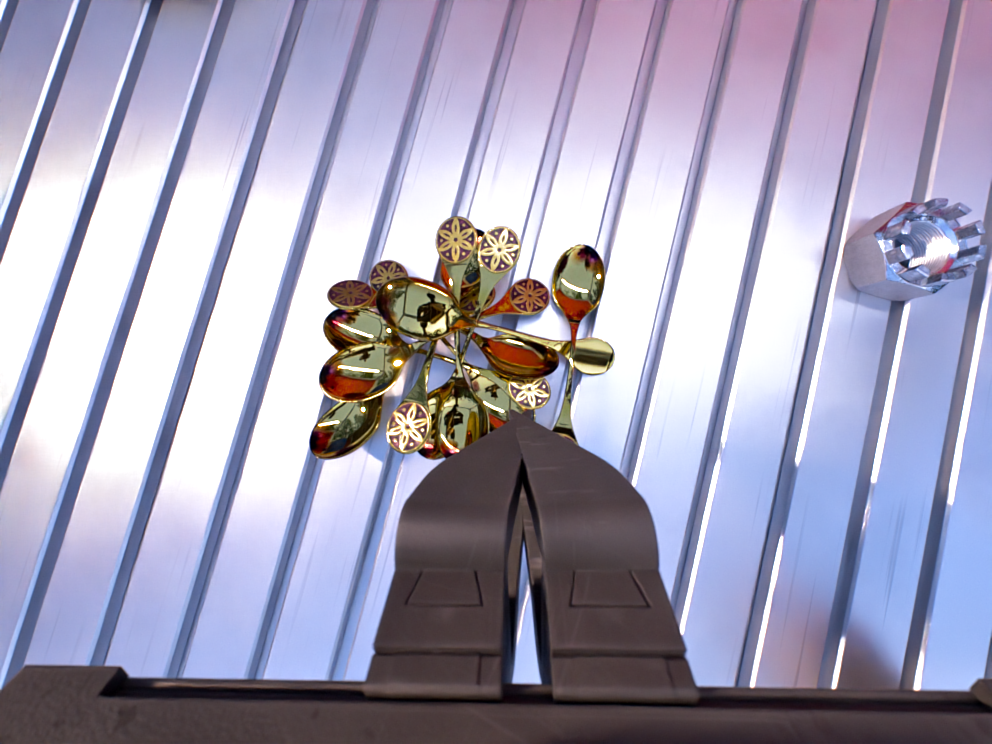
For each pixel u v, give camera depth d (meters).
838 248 0.239
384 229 0.252
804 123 0.243
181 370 0.237
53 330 0.245
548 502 0.072
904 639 0.222
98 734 0.051
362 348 0.213
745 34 0.247
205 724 0.052
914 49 0.246
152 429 0.232
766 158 0.241
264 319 0.236
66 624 0.225
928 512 0.227
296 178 0.242
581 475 0.082
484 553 0.067
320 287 0.237
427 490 0.077
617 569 0.067
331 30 0.248
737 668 0.222
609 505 0.070
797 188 0.240
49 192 0.242
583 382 0.233
